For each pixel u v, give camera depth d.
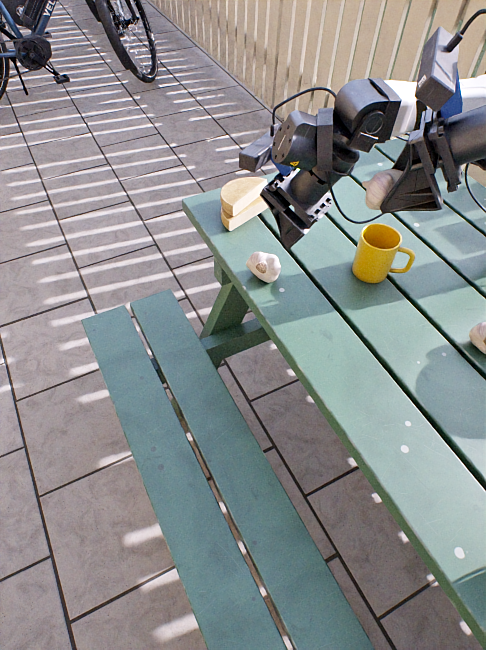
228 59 3.015
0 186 2.292
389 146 1.264
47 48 2.632
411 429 0.732
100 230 2.100
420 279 0.943
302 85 2.390
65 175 2.362
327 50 2.121
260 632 0.797
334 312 0.882
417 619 1.178
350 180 1.157
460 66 1.550
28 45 2.576
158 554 1.261
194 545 0.883
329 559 1.265
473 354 0.827
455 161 0.533
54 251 2.007
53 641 1.131
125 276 1.922
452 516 0.649
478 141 0.506
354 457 0.726
